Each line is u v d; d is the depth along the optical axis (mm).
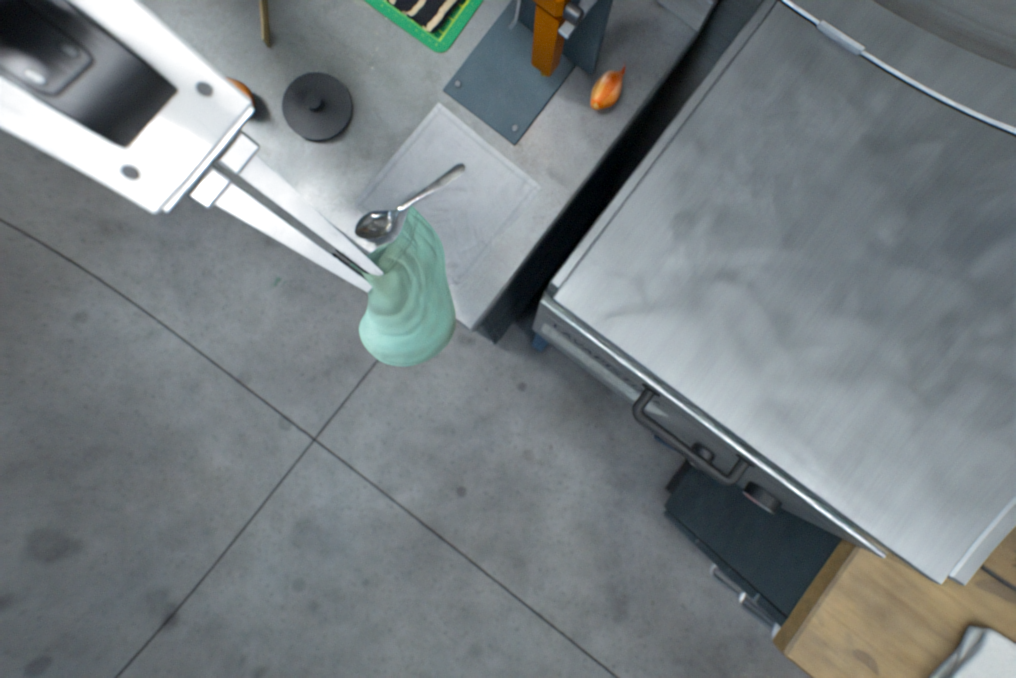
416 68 819
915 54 647
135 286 1717
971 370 624
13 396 1692
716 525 1243
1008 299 629
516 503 1681
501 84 812
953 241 633
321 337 1710
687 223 633
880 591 812
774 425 618
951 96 644
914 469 616
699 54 914
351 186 806
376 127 812
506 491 1683
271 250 1728
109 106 231
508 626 1656
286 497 1677
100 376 1697
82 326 1707
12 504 1673
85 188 1735
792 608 869
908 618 810
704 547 1248
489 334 1241
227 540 1667
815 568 882
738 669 1654
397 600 1659
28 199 1731
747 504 1186
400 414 1696
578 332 720
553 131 814
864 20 650
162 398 1694
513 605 1660
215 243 1728
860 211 635
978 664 788
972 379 623
